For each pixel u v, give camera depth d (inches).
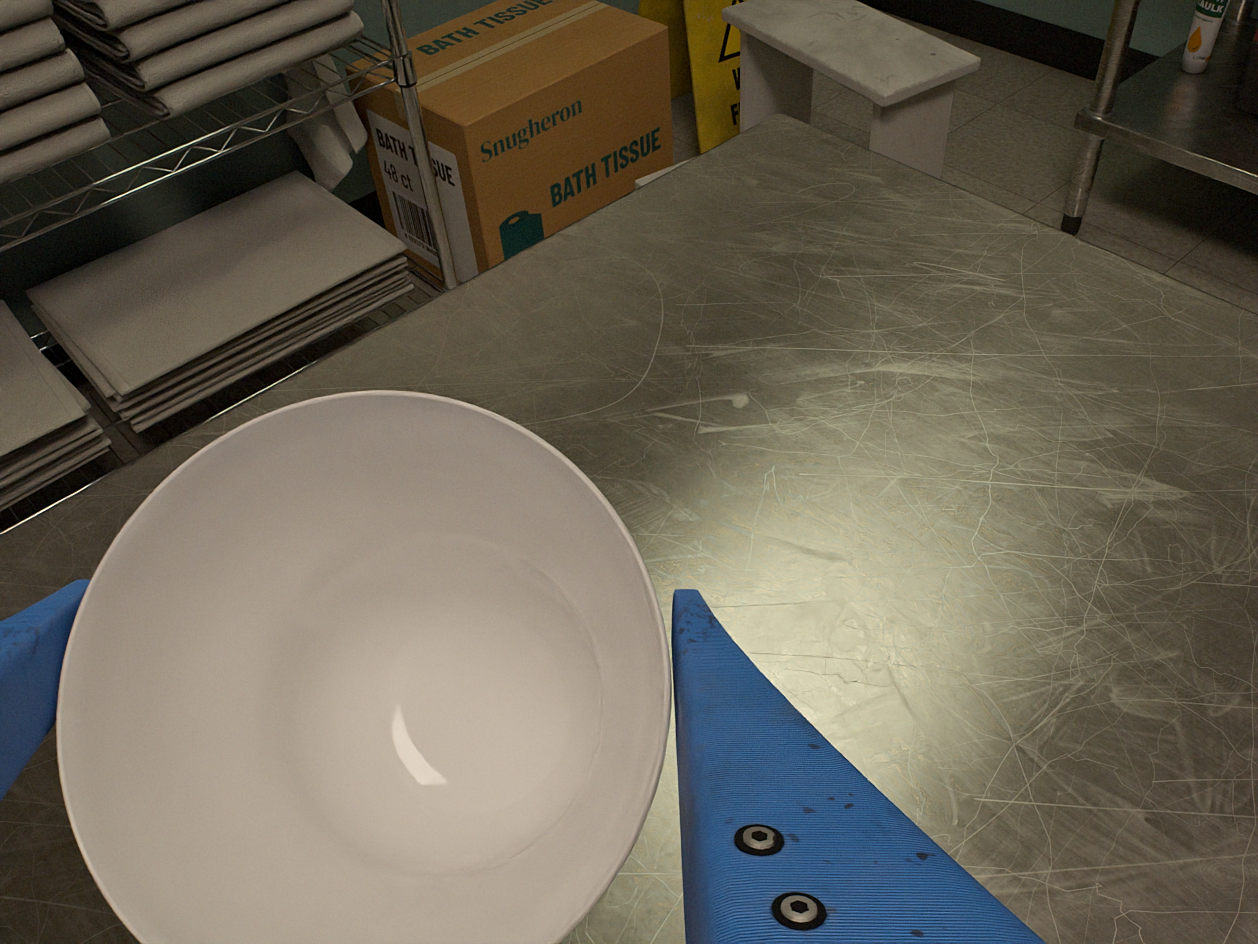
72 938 14.44
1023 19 102.91
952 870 3.86
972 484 19.15
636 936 13.99
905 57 63.64
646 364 22.08
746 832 4.02
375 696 8.53
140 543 6.13
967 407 20.55
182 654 6.69
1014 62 104.43
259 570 7.04
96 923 14.57
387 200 81.83
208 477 6.24
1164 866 14.14
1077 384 20.79
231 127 57.62
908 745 15.65
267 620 7.22
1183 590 17.23
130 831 5.93
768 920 3.59
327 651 8.09
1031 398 20.61
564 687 8.48
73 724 5.82
